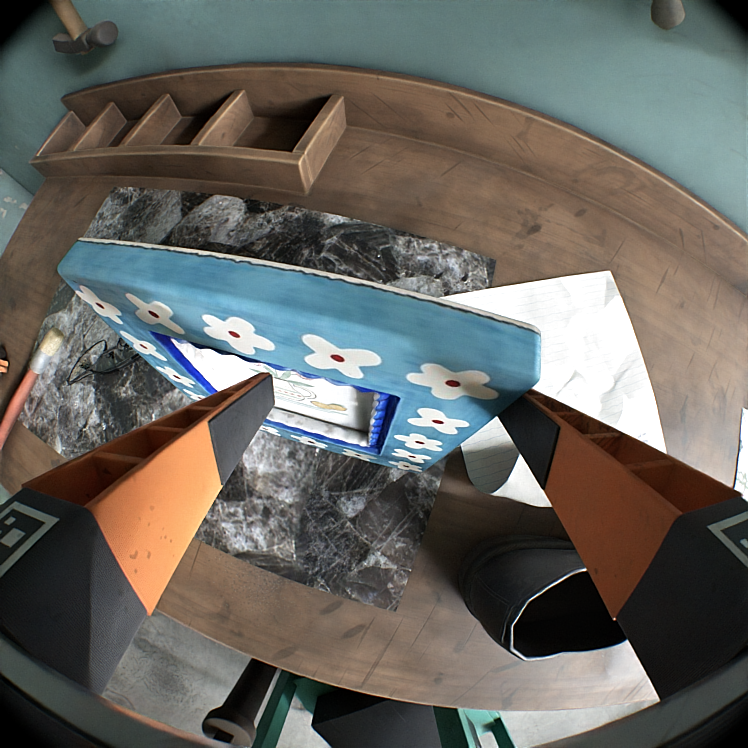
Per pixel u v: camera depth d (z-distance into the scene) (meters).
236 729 0.234
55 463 0.244
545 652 0.156
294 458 0.251
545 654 0.154
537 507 0.245
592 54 0.163
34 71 0.212
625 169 0.244
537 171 0.300
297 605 0.229
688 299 0.286
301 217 0.292
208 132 0.268
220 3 0.180
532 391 0.105
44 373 0.261
